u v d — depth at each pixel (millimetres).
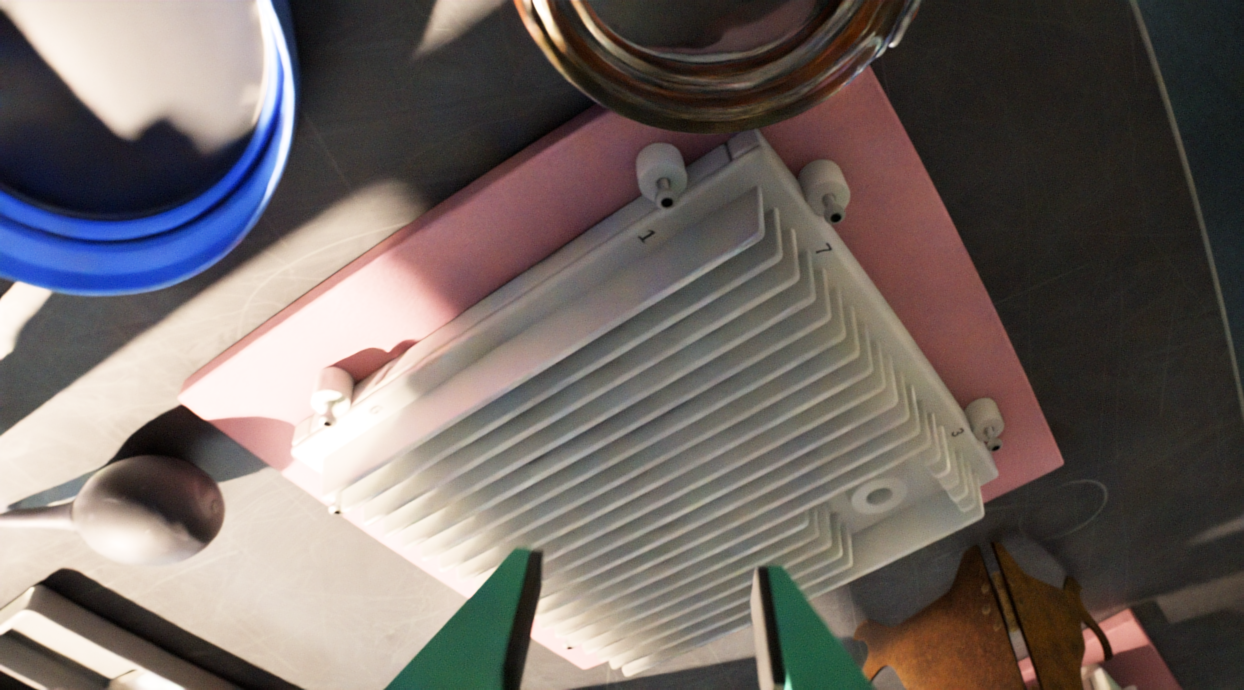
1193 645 727
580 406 371
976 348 427
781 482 413
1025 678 690
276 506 487
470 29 318
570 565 445
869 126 342
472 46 322
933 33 329
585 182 351
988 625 530
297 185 354
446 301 385
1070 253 407
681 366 363
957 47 334
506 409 373
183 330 399
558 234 366
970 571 558
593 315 351
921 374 409
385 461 385
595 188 353
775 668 133
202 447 452
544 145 343
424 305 385
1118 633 657
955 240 382
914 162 354
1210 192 1465
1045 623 539
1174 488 548
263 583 536
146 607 551
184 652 591
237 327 400
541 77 333
